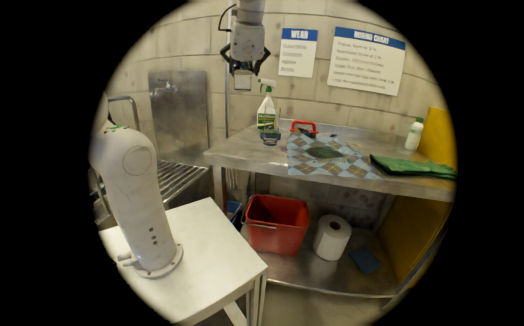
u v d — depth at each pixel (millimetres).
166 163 1274
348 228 931
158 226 299
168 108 1131
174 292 291
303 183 1190
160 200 305
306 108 983
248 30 405
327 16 766
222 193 638
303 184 1193
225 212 697
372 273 862
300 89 946
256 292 391
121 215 245
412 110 864
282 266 891
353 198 1164
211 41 919
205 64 979
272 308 838
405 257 856
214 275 340
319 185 1173
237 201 1372
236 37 413
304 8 766
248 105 1039
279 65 910
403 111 879
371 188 482
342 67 854
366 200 1151
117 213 243
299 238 879
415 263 755
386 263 923
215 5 821
